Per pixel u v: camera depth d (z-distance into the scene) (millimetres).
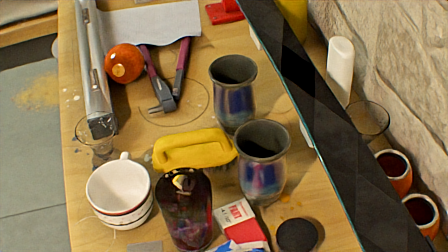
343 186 727
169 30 1248
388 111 941
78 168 959
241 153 771
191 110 1051
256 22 1013
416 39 776
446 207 794
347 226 841
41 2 2311
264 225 854
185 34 1185
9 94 2356
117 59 1051
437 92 752
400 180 799
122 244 840
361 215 690
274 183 813
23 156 2070
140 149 985
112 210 881
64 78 1149
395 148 946
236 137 794
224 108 924
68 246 1759
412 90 831
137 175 885
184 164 907
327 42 1163
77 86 1125
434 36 720
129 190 906
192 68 1143
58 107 2267
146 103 1073
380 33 895
